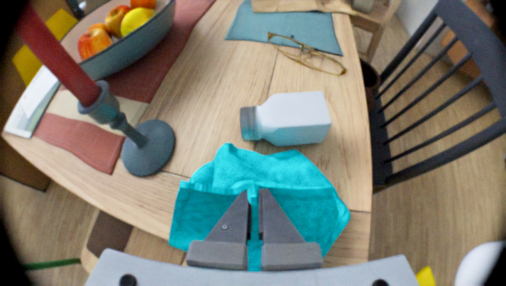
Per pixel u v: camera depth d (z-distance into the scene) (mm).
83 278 667
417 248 729
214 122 241
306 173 185
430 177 904
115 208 189
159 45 328
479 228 700
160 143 216
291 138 204
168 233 178
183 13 388
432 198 844
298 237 77
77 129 243
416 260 700
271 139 204
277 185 120
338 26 347
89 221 828
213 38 329
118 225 428
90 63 207
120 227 426
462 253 657
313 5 379
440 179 891
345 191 196
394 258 52
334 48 308
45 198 869
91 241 399
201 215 146
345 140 225
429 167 330
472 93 1243
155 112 252
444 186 868
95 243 398
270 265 64
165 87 274
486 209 746
